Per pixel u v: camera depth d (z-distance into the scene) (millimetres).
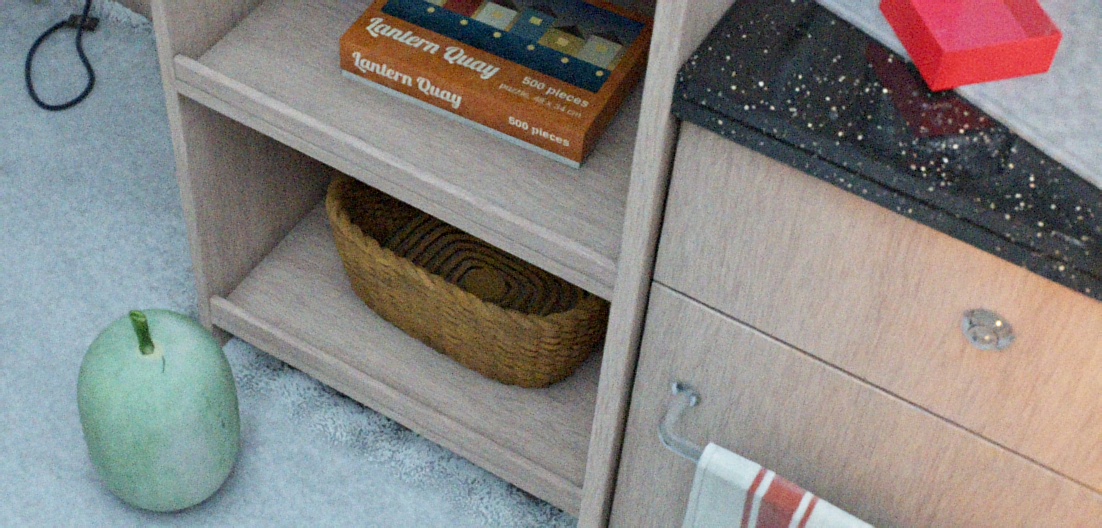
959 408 1049
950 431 1068
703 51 978
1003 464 1062
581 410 1790
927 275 986
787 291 1063
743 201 1029
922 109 955
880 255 996
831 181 957
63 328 1931
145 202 2078
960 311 991
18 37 2275
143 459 1629
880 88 965
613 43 1571
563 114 1499
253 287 1879
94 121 2171
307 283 1889
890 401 1080
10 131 2149
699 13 956
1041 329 965
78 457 1810
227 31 1620
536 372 1772
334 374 1788
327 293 1881
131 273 1996
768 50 982
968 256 958
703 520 1192
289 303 1867
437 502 1800
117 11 2322
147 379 1597
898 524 1164
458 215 1472
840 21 1005
